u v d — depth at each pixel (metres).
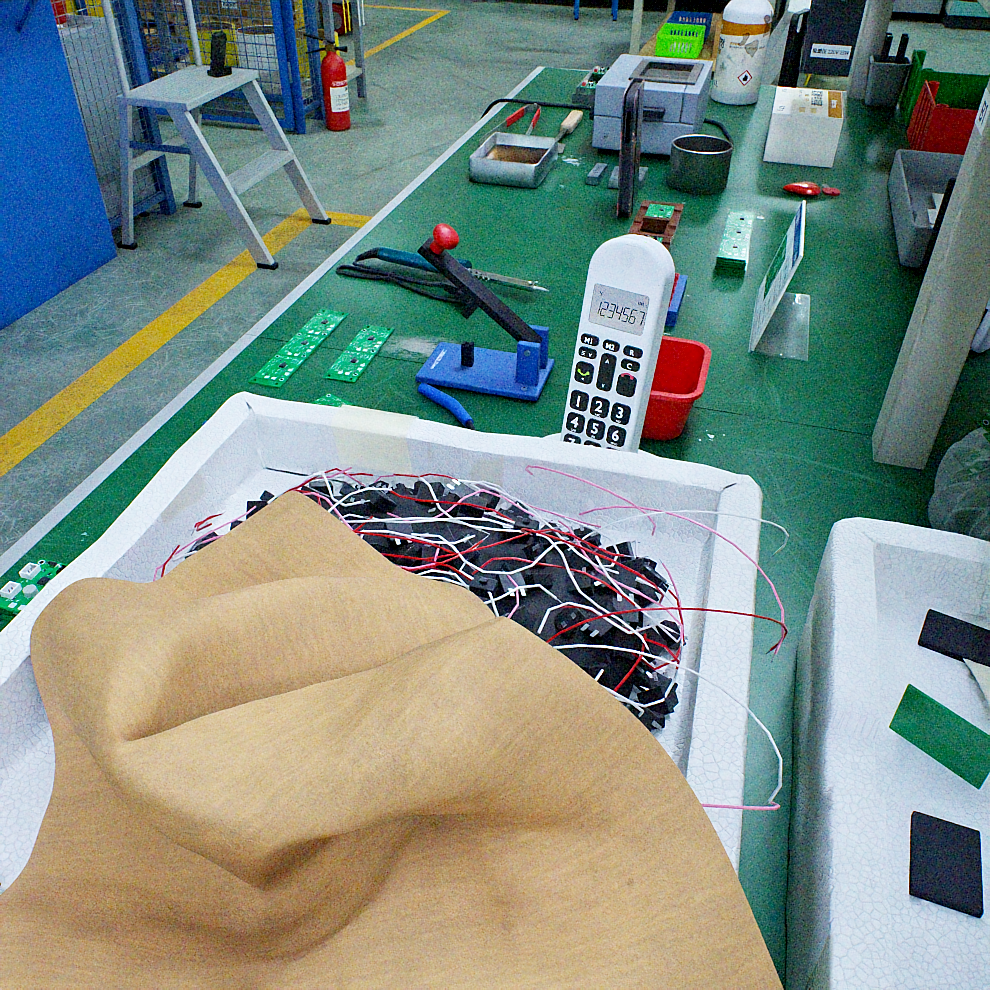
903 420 0.705
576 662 0.408
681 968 0.267
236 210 2.709
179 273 2.769
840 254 1.071
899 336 0.907
